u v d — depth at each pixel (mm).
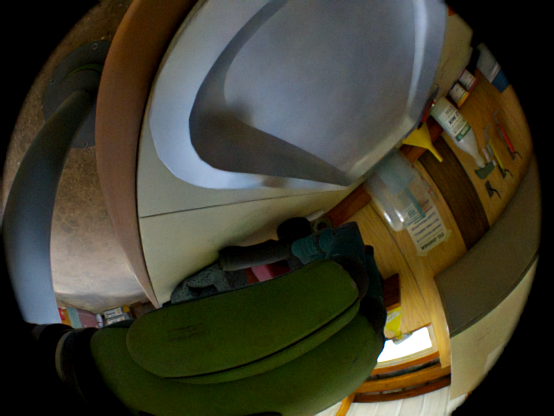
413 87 83
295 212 265
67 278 654
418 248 392
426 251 369
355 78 58
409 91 92
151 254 103
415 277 396
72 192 434
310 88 56
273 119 63
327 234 77
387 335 453
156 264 123
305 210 301
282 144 82
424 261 374
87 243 763
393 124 154
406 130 156
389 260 470
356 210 526
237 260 190
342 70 51
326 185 136
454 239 288
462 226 262
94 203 641
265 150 72
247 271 399
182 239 116
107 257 1109
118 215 53
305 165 108
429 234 361
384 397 386
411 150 361
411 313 391
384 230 479
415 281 395
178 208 82
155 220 76
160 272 146
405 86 81
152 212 70
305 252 90
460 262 248
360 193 508
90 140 361
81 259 777
